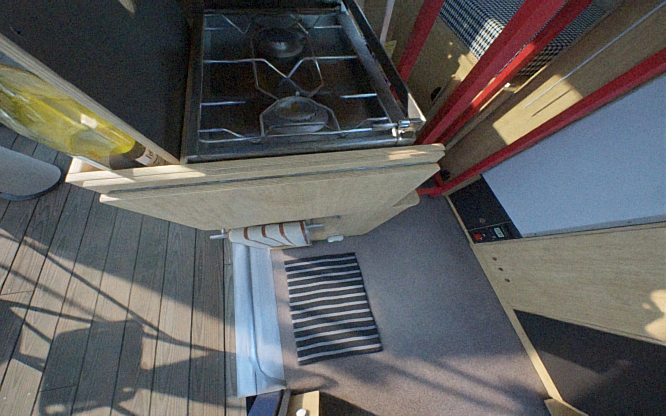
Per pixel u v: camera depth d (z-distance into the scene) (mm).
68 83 119
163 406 736
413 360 832
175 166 205
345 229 769
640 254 502
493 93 702
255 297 903
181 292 897
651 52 430
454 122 872
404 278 970
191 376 776
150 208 238
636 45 446
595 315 612
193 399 748
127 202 212
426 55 1033
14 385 741
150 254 961
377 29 1243
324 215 400
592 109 487
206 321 855
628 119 461
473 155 919
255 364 799
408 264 999
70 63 121
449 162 1075
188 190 212
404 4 1117
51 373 760
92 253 950
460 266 1008
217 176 206
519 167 712
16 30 98
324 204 322
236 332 842
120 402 735
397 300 926
